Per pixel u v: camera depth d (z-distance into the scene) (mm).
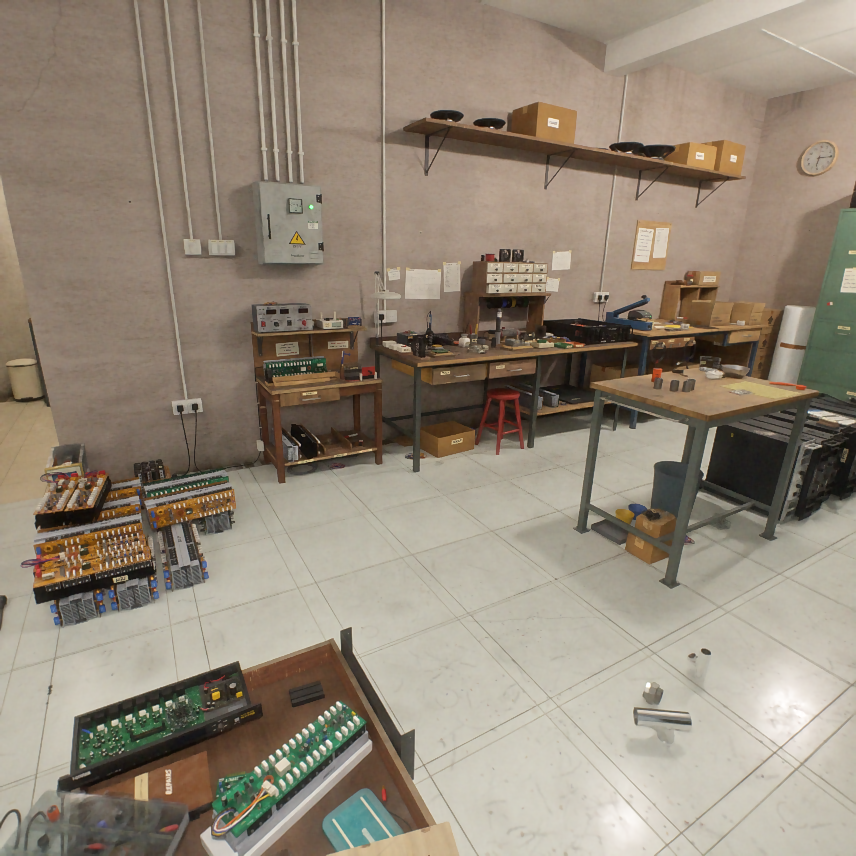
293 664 1715
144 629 1973
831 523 2900
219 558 2454
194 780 1284
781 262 5376
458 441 3826
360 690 1573
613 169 4477
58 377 2884
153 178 2833
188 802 1230
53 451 2916
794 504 2900
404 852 1034
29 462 3517
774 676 1802
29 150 2533
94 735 1385
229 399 3406
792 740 1553
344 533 2704
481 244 4028
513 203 4064
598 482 3394
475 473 3498
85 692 1677
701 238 5354
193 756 1347
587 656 1888
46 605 2090
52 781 1384
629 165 4422
